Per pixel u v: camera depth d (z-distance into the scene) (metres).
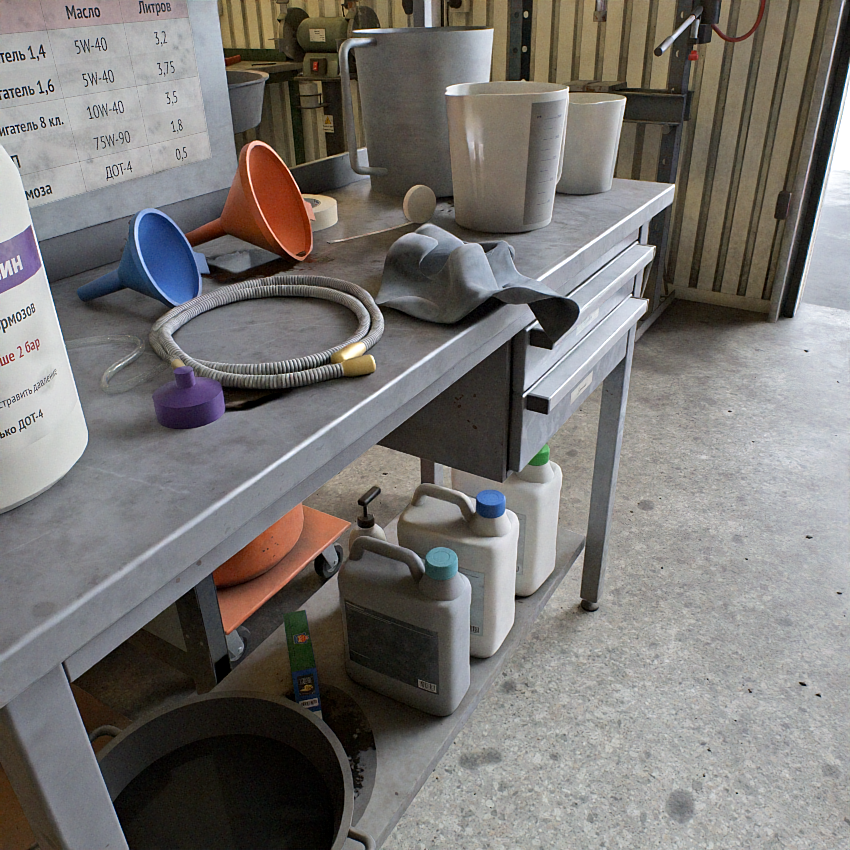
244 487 0.497
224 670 1.382
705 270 3.217
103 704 1.452
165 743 1.118
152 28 0.884
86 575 0.420
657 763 1.329
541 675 1.508
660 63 2.964
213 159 1.013
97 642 0.465
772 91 2.805
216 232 0.923
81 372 0.652
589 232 0.996
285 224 0.962
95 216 0.884
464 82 1.103
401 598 1.128
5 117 0.766
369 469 2.177
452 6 3.199
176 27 0.912
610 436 1.439
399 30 1.228
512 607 1.356
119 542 0.446
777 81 2.794
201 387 0.572
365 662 1.238
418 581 1.147
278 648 1.356
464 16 3.287
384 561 1.193
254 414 0.579
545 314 0.798
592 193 1.181
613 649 1.563
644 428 2.348
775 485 2.065
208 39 0.958
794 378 2.627
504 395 0.969
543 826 1.232
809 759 1.326
